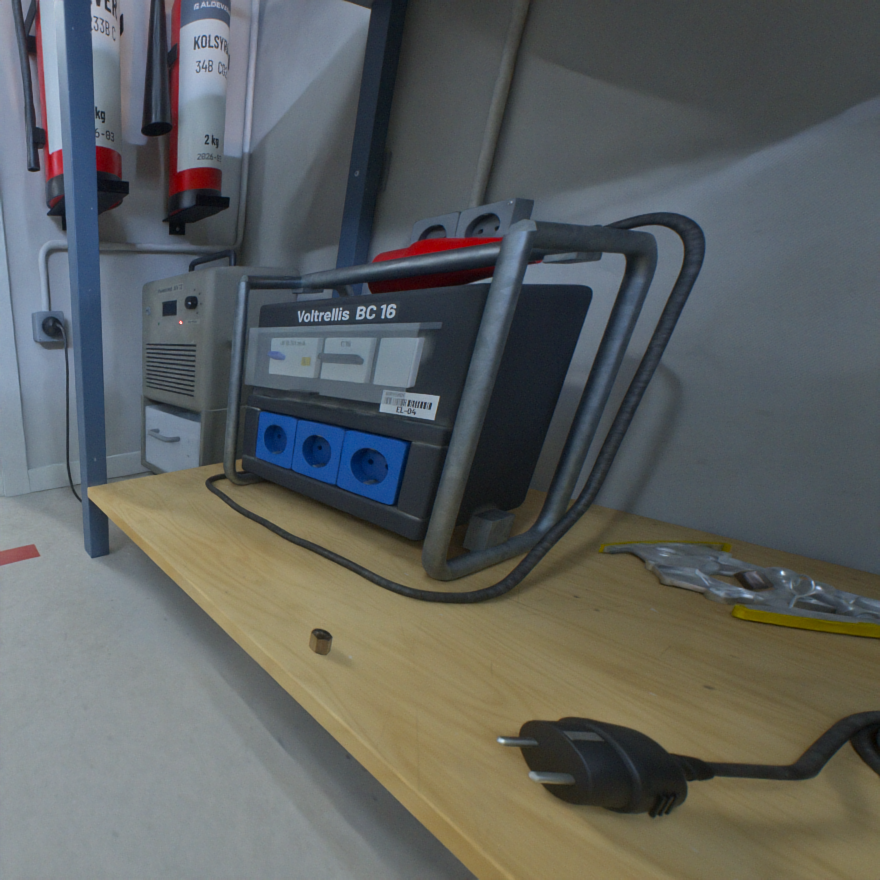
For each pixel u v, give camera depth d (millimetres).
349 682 286
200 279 748
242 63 921
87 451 651
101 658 497
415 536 392
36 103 800
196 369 802
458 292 338
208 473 703
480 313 328
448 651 309
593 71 487
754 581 353
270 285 550
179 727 407
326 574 409
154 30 767
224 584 401
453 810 210
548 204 538
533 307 349
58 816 337
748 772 203
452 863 297
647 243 340
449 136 622
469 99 594
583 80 495
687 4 424
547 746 214
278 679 307
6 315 881
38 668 487
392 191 706
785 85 385
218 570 424
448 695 273
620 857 189
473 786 220
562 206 527
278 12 852
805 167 382
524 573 352
